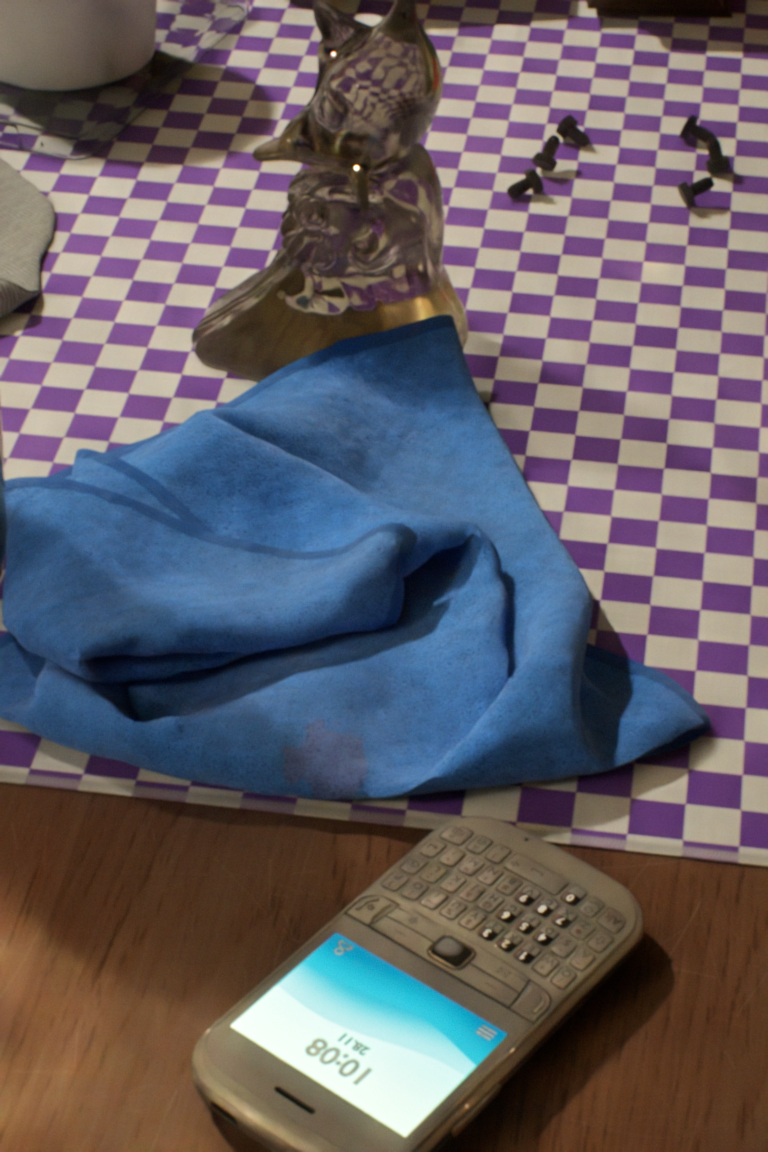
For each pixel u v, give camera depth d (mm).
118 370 936
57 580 798
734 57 1149
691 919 717
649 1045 679
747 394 929
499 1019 667
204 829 743
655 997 693
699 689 795
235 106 1105
